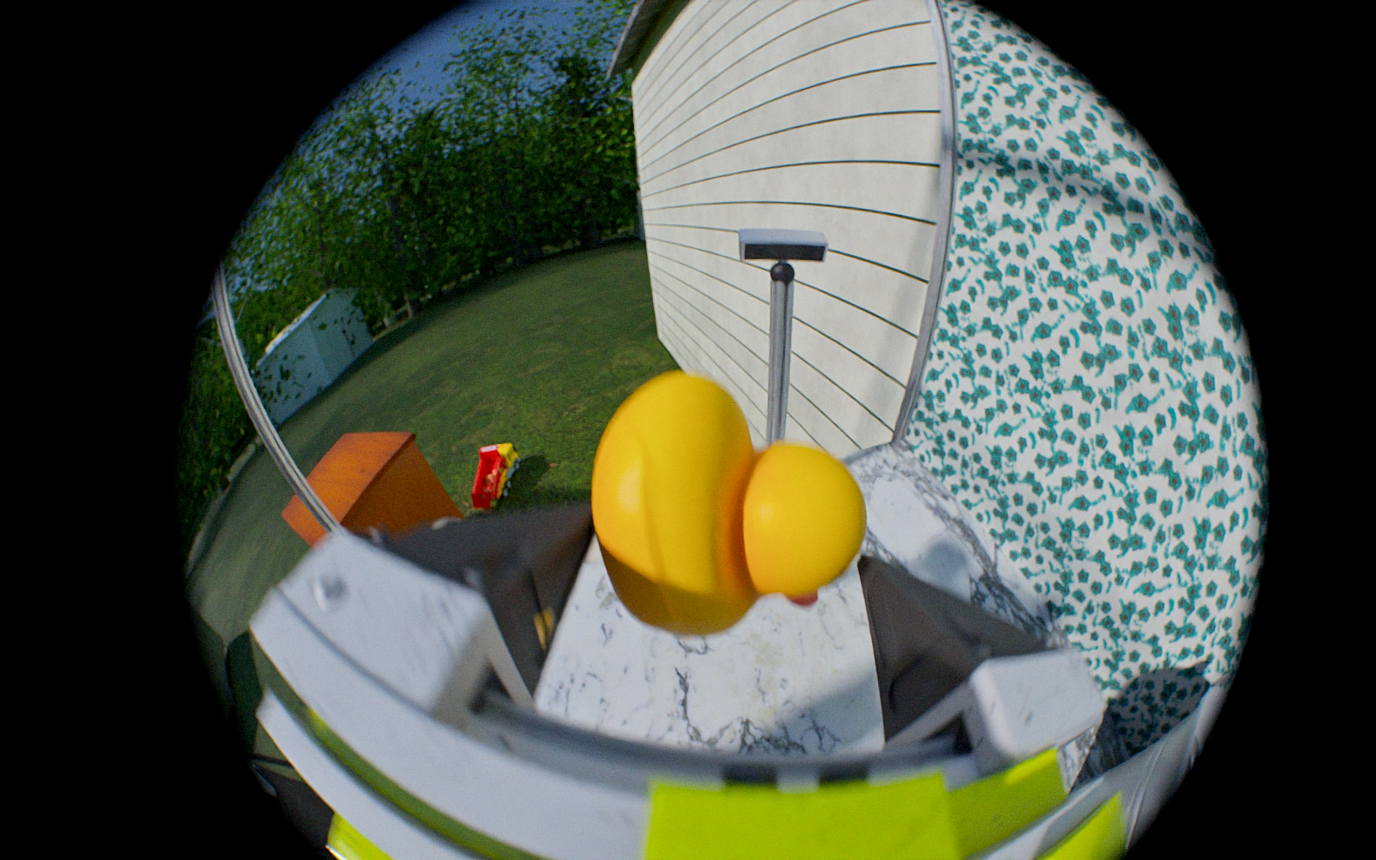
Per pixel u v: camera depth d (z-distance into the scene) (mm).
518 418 2189
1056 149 124
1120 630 228
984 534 487
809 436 1117
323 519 286
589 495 1626
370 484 678
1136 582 210
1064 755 205
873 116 370
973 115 191
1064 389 293
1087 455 281
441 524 63
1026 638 60
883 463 620
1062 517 337
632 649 402
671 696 360
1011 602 394
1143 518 201
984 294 363
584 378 2516
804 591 95
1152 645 164
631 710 347
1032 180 190
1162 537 170
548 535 74
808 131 535
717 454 84
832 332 826
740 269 1155
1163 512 168
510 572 55
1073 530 319
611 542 81
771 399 447
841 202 588
